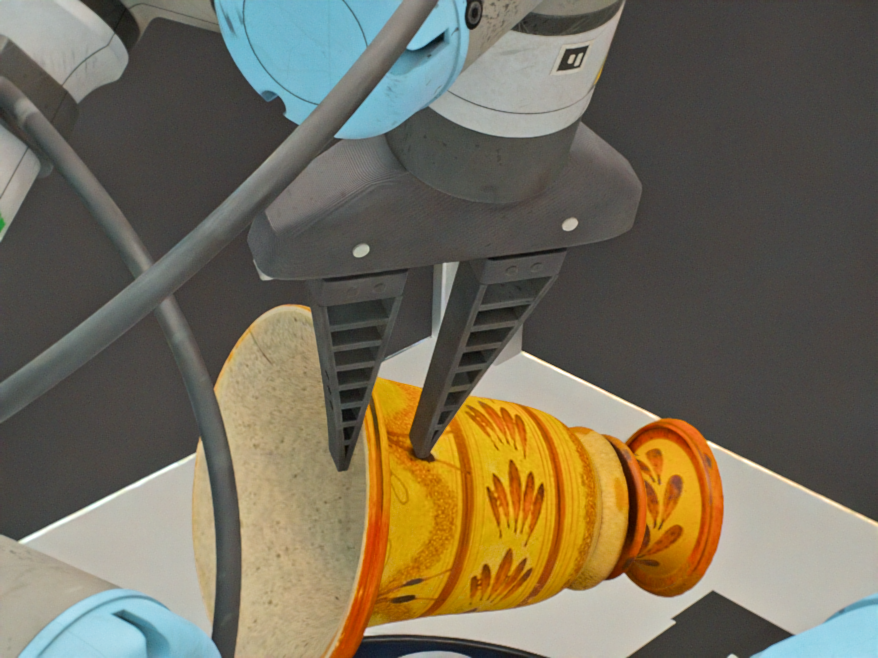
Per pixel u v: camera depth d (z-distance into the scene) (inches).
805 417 48.37
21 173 21.15
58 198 43.62
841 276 46.15
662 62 47.65
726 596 45.38
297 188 25.79
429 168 25.12
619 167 27.26
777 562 46.55
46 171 21.70
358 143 25.71
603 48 24.14
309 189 25.69
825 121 44.96
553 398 52.57
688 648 43.71
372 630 44.01
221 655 19.58
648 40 47.72
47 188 43.29
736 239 47.95
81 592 17.77
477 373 29.77
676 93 47.68
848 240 45.65
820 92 44.78
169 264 15.23
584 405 52.31
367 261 26.41
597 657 43.39
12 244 43.13
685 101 47.57
